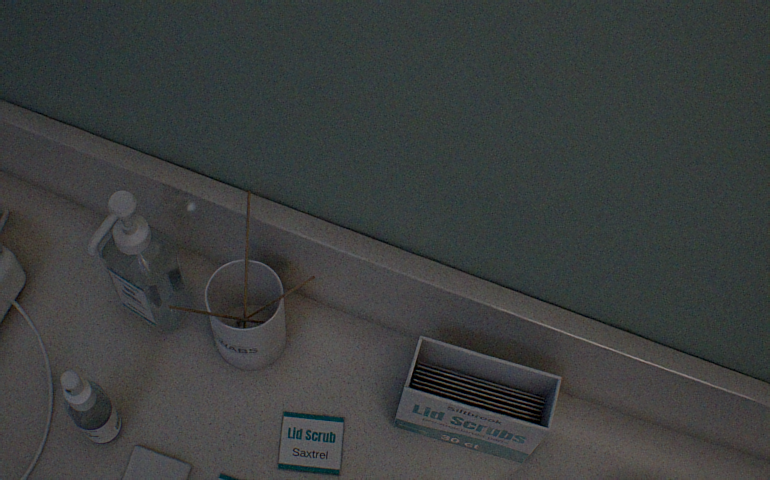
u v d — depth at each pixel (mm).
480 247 584
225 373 656
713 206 460
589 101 432
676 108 411
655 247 511
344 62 477
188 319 678
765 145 405
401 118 500
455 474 632
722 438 647
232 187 632
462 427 608
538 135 469
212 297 628
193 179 632
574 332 596
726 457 656
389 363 677
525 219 538
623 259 534
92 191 689
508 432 591
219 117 567
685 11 358
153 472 597
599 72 412
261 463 620
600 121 441
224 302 660
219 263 709
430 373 623
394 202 577
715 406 606
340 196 595
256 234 640
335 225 623
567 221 524
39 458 596
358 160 551
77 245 702
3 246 630
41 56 583
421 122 497
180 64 532
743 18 347
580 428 662
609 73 410
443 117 486
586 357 613
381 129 516
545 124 459
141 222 582
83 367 643
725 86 385
